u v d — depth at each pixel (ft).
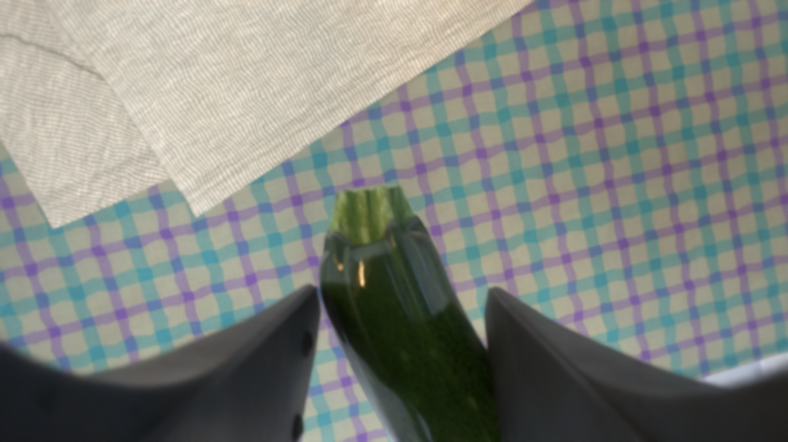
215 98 1.113
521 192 1.244
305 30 1.134
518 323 0.348
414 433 0.420
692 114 1.278
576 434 0.248
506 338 0.383
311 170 1.178
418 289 0.421
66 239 1.128
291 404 0.376
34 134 1.088
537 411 0.310
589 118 1.247
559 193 1.256
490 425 0.418
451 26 1.173
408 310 0.416
